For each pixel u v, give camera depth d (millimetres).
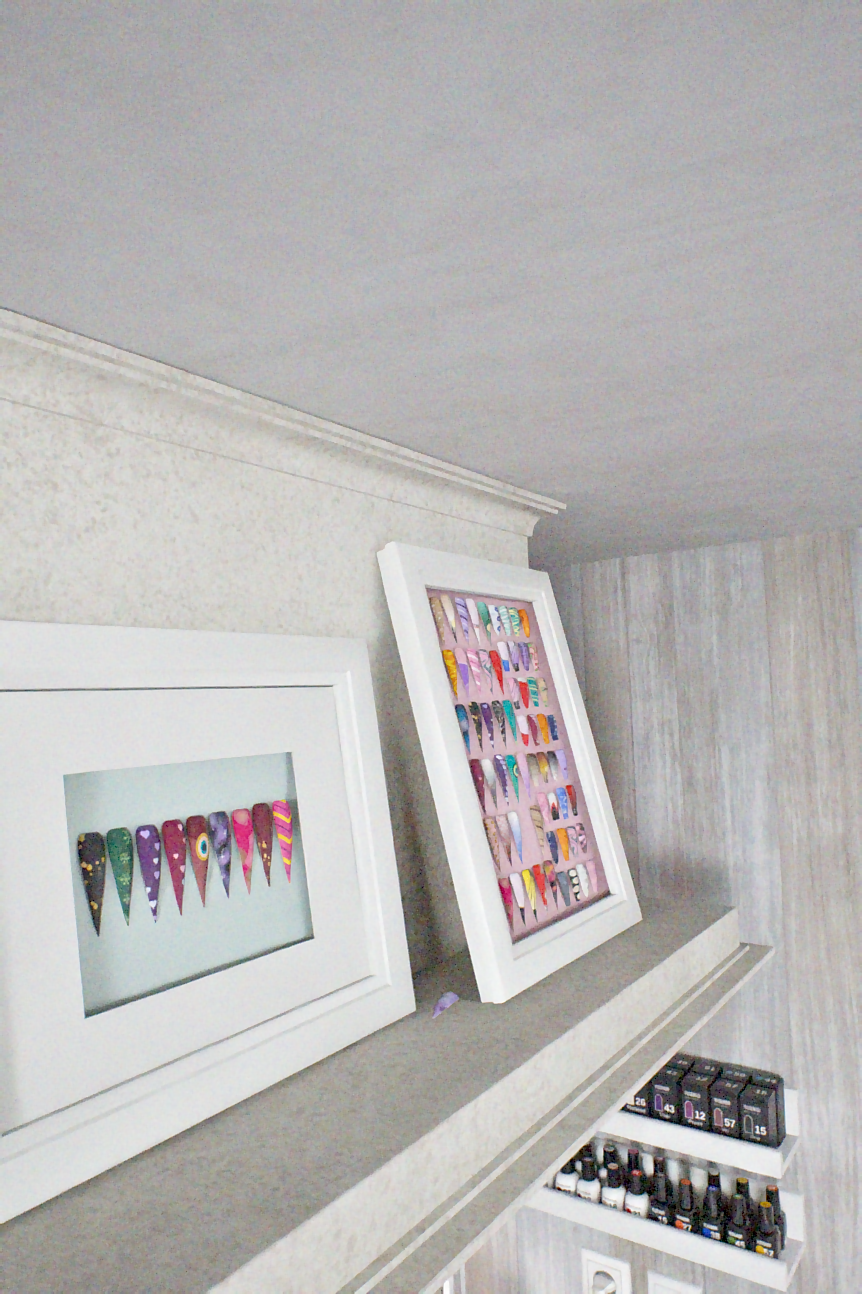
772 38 273
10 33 260
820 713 1184
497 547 888
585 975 707
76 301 437
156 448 551
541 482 853
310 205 360
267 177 339
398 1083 520
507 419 653
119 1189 412
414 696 698
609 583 1368
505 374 561
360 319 471
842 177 351
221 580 588
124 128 306
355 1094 507
